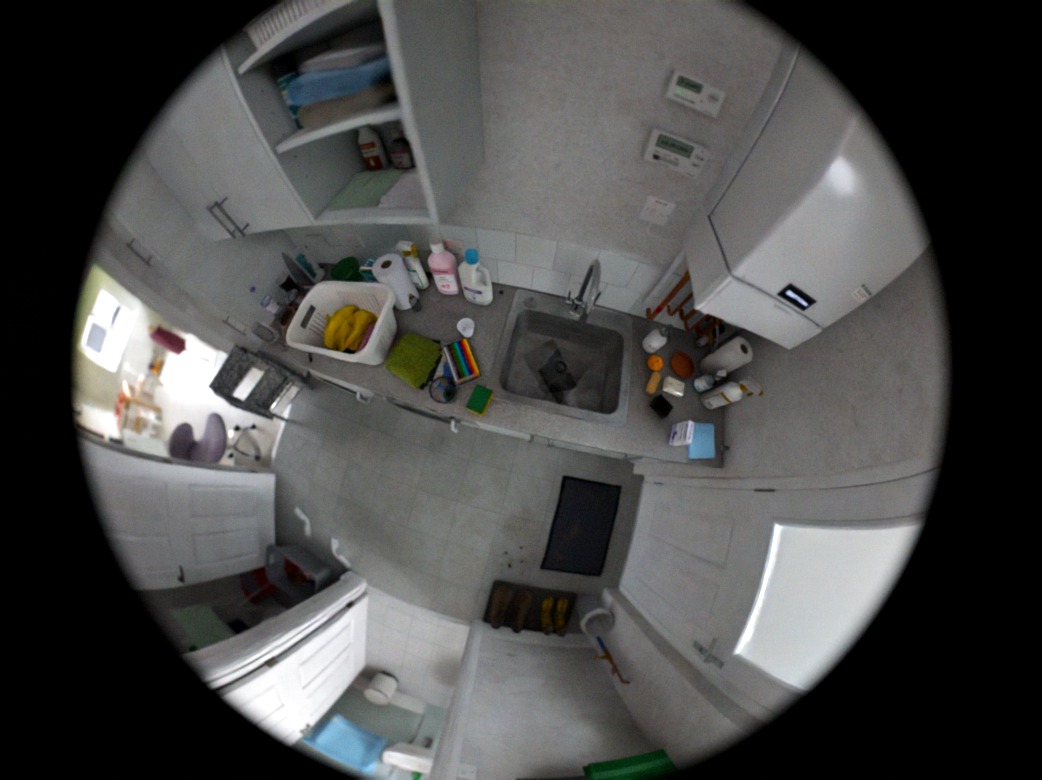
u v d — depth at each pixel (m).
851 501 0.244
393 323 0.924
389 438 1.694
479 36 0.235
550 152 0.504
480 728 0.353
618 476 1.615
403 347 0.893
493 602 1.263
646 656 0.627
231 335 1.058
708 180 0.421
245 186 0.334
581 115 0.390
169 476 0.550
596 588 1.319
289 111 0.236
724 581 0.593
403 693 0.876
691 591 0.731
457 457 1.661
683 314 0.878
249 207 0.407
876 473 0.186
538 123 0.434
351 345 0.922
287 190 0.371
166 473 0.533
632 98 0.315
